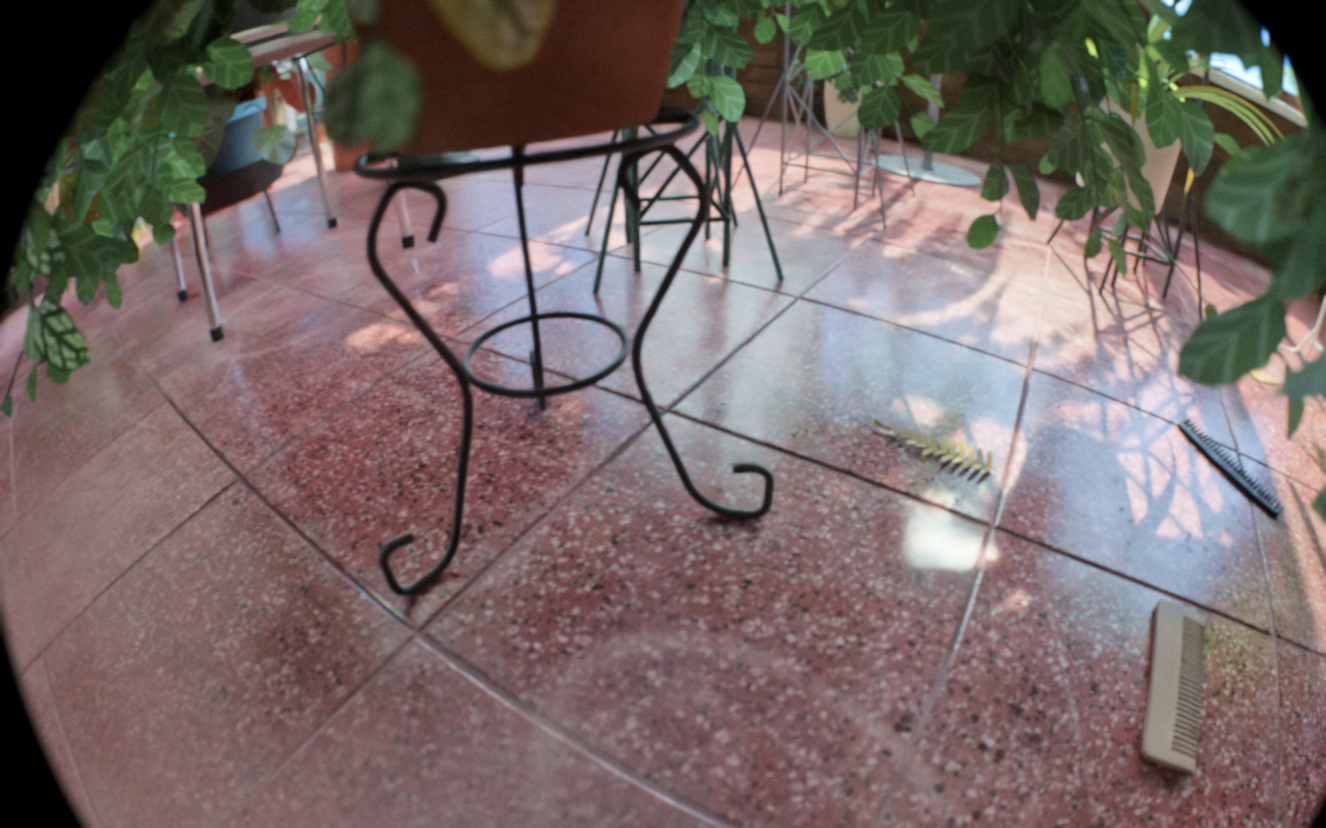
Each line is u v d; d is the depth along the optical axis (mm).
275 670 355
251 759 298
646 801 311
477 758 325
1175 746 296
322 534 460
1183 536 458
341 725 330
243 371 680
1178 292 977
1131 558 442
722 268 876
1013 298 845
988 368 675
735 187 1246
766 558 454
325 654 371
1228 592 401
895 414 597
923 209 1191
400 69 110
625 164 337
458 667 376
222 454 543
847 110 1790
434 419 587
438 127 263
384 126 108
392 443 557
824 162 1500
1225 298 1006
